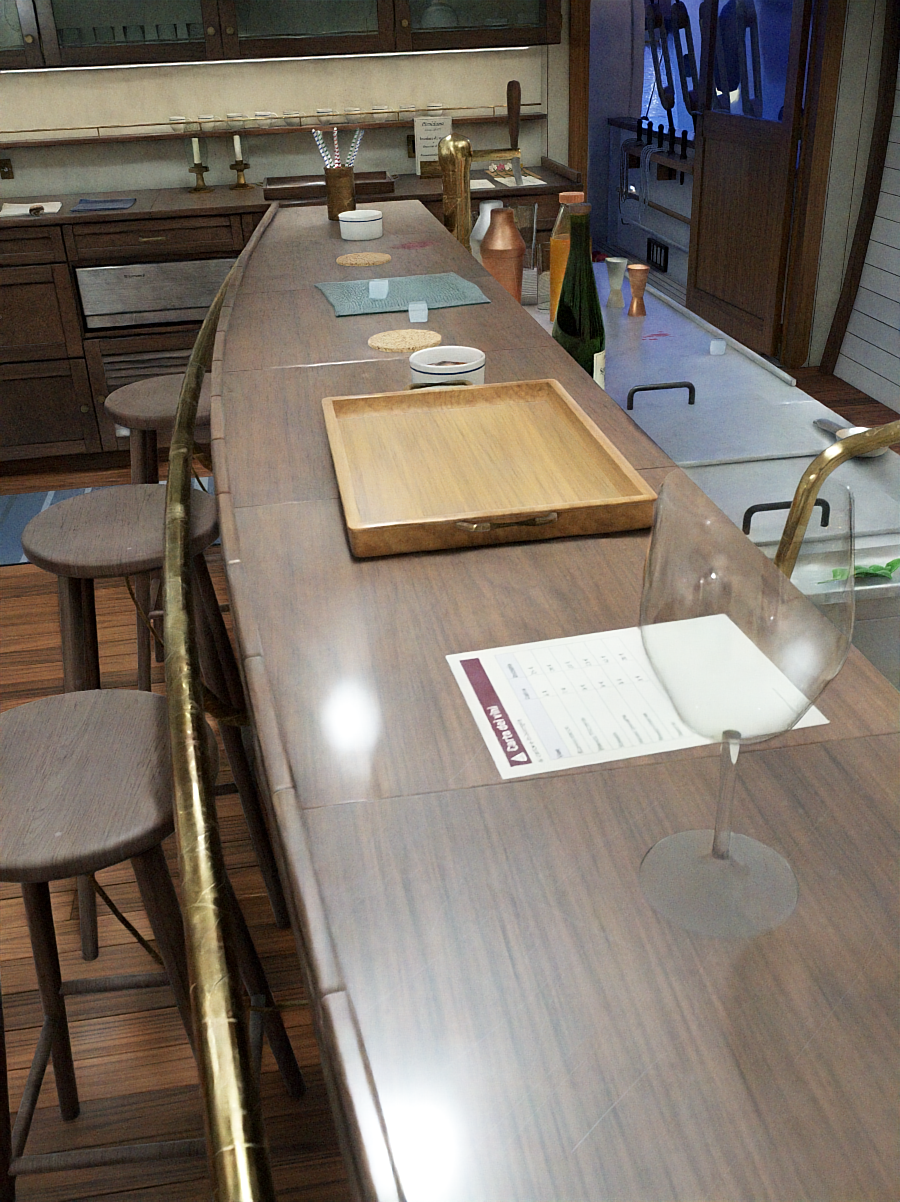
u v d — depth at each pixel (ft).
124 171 14.070
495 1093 1.547
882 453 5.164
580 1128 1.494
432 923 1.841
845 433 5.376
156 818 3.802
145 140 13.649
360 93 14.098
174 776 2.570
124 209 12.719
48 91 13.543
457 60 14.104
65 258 12.663
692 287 19.296
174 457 4.410
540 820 2.064
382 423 4.006
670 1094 1.536
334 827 2.068
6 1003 6.376
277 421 4.162
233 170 14.265
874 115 15.261
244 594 2.802
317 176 13.809
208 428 13.799
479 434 3.864
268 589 2.940
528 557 3.053
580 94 14.508
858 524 4.517
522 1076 1.570
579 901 1.873
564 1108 1.522
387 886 1.923
